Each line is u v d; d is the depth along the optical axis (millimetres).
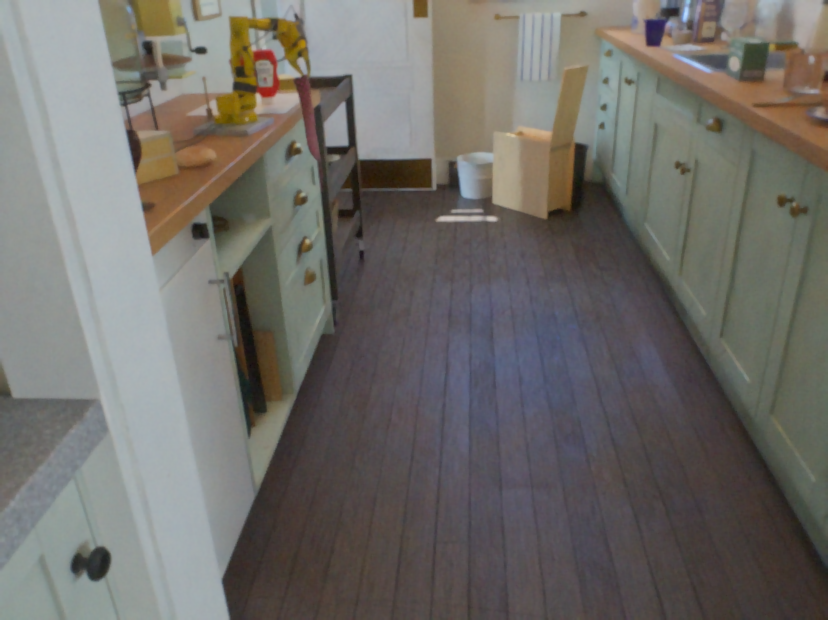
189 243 1333
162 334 789
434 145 4220
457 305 2892
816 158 1438
